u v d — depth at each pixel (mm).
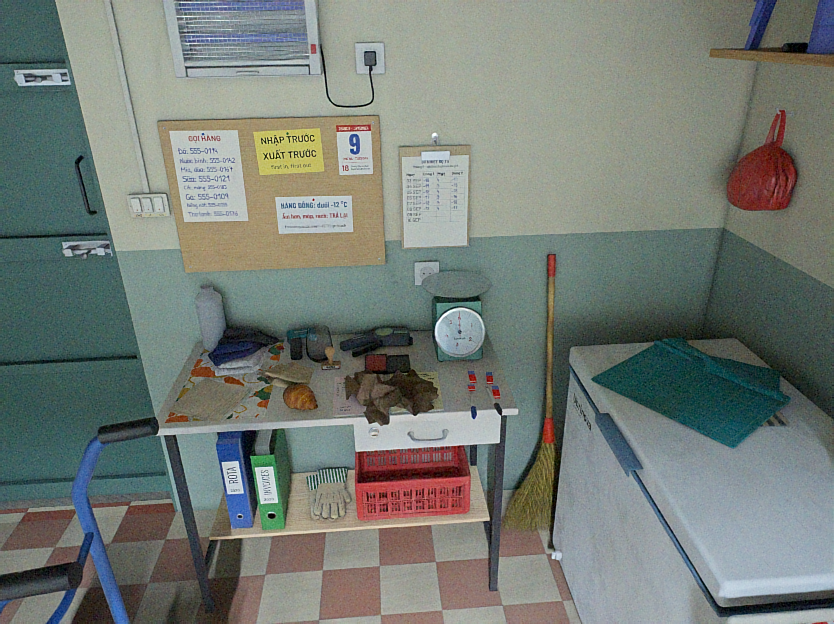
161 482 2515
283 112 1830
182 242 1963
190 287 2042
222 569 2175
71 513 2441
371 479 2341
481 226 2032
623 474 1501
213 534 2097
